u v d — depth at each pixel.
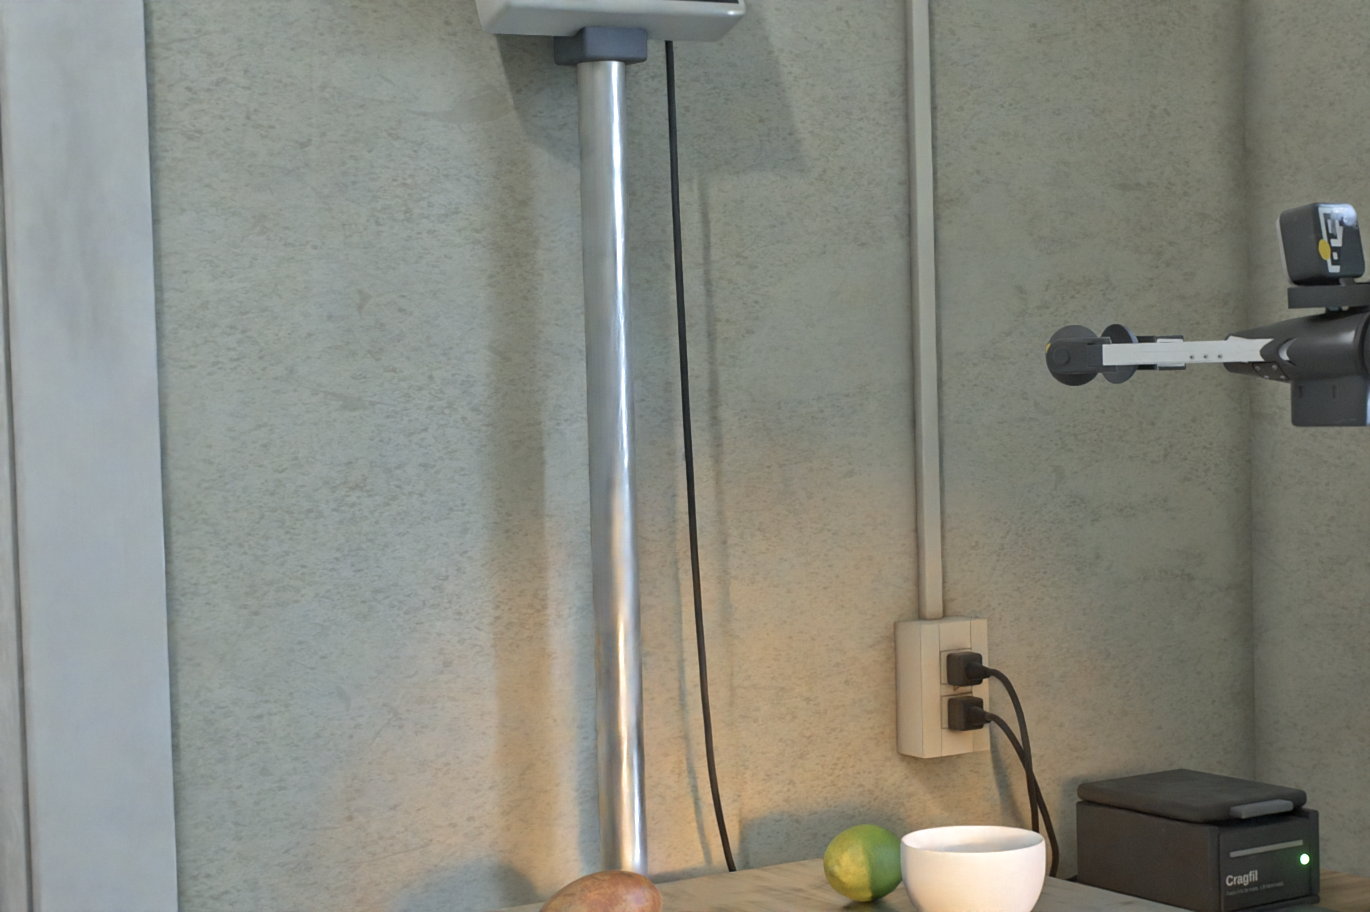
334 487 2.052
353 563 2.062
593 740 2.183
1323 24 2.464
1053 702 2.447
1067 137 2.437
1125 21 2.471
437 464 2.099
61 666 1.918
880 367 2.330
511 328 2.131
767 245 2.262
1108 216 2.466
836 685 2.314
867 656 2.331
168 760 1.964
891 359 2.336
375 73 2.060
